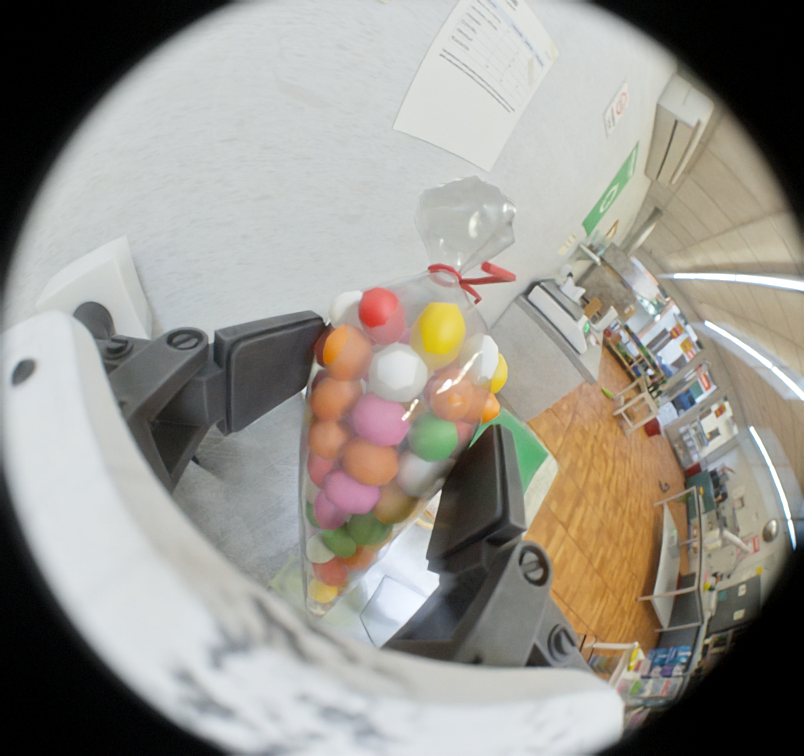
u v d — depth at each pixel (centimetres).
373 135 15.1
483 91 13.0
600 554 121.5
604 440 214.5
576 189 46.0
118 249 5.2
